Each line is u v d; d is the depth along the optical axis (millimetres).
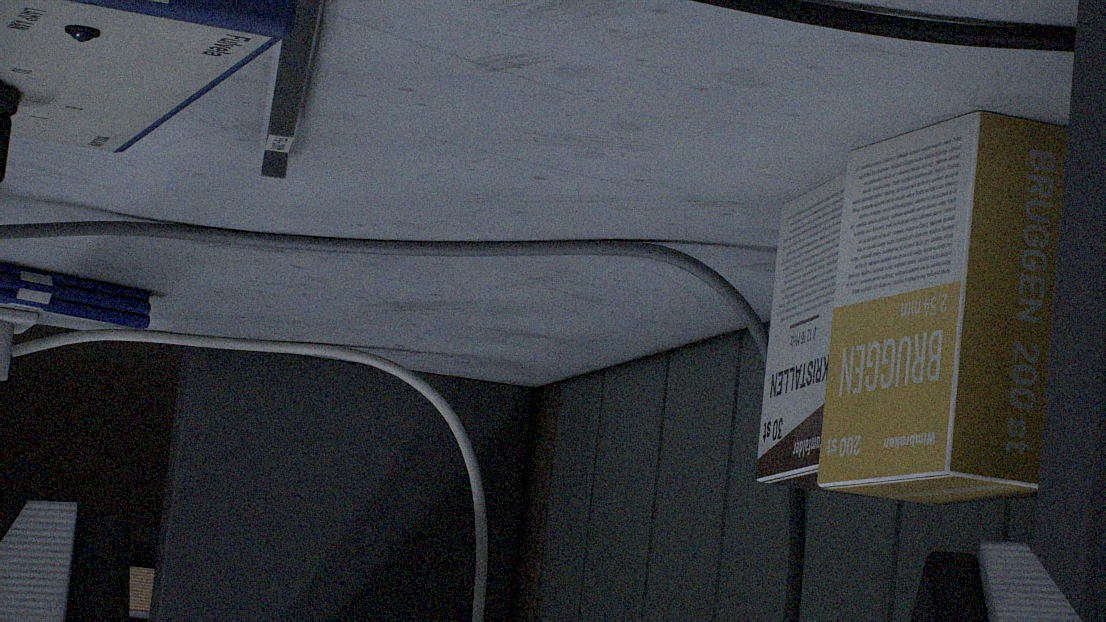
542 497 1699
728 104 974
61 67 701
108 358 3454
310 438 1686
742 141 1026
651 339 1498
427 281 1391
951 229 948
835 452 997
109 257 1418
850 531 1294
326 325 1567
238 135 1104
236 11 644
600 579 1590
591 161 1085
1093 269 680
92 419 3442
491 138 1064
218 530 1665
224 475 1670
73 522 119
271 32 648
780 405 1092
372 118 1051
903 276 972
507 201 1177
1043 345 944
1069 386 683
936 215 958
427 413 1707
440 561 1700
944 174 957
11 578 116
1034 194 948
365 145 1098
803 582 1334
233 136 1107
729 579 1418
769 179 1084
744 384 1436
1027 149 949
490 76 969
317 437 1687
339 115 1052
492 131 1052
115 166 1189
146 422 3459
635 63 932
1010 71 893
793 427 1073
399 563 1693
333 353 1631
